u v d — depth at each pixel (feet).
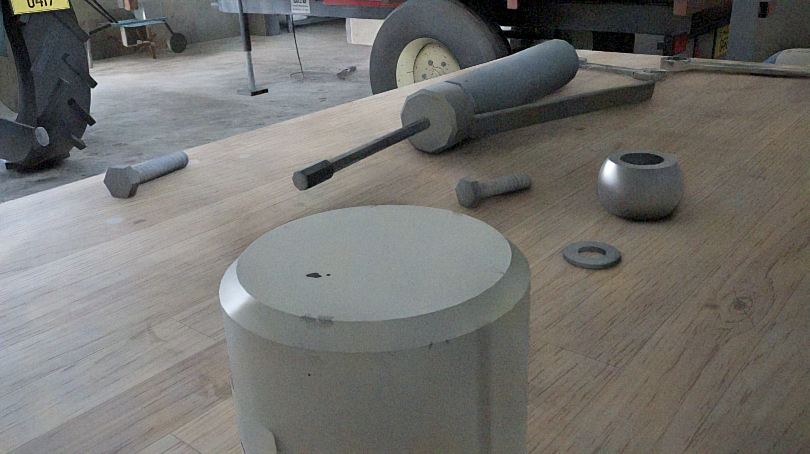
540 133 2.244
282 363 0.514
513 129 2.162
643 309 1.217
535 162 1.979
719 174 1.823
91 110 16.239
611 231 1.524
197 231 1.624
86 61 10.981
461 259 0.584
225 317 0.561
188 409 1.015
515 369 0.568
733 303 1.223
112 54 23.371
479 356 0.523
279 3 14.491
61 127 11.066
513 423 0.585
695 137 2.132
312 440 0.530
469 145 2.157
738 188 1.726
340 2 13.207
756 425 0.931
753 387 1.005
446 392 0.517
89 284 1.398
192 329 1.221
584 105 2.340
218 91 17.584
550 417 0.964
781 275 1.308
